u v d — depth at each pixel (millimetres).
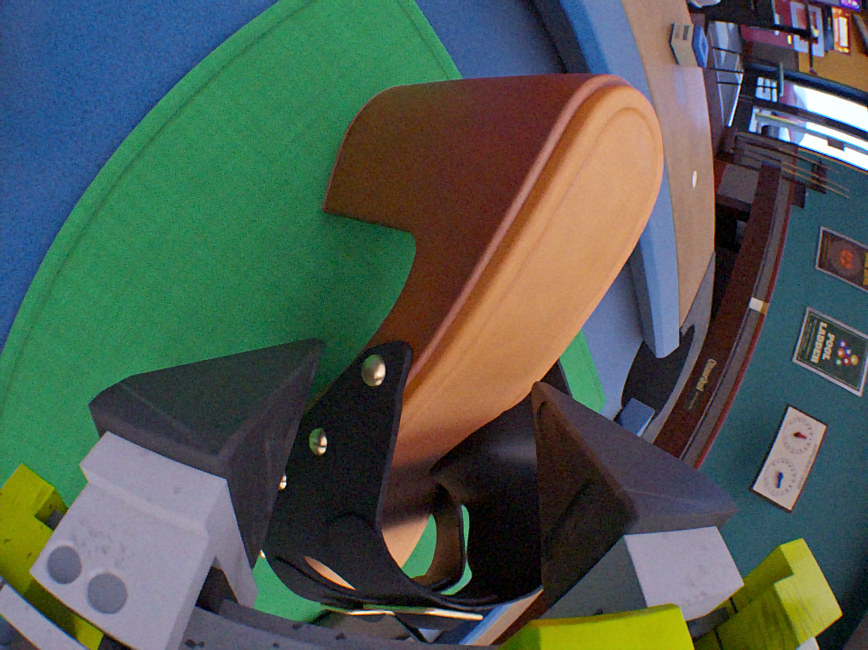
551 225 70
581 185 67
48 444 84
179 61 82
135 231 92
